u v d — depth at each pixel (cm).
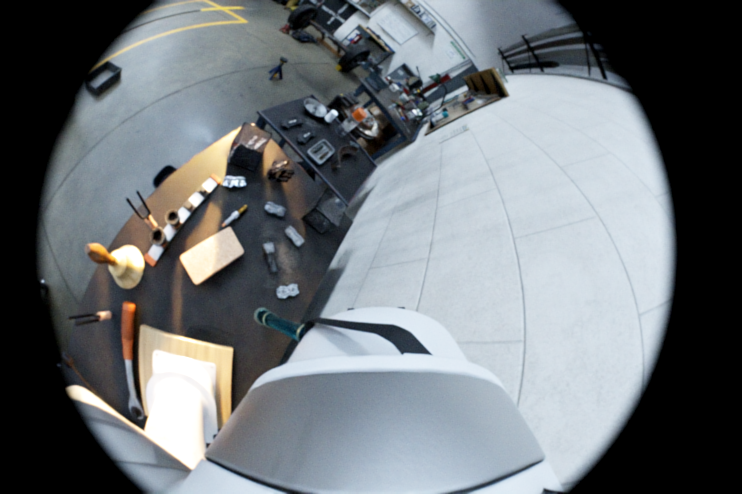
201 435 9.3
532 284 20.6
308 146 77.9
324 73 232.2
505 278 25.2
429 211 55.9
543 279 19.4
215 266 28.7
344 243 86.5
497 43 175.4
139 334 16.4
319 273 48.1
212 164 32.6
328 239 52.3
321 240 50.6
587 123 17.9
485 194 41.7
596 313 9.4
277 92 160.9
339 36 314.3
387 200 87.5
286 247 43.1
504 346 18.7
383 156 193.5
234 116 123.6
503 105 72.4
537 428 7.5
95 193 35.1
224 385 24.5
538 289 19.3
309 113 80.5
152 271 21.3
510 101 69.3
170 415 8.0
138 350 15.2
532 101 50.3
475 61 248.1
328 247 51.7
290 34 194.4
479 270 30.3
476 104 104.6
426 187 68.7
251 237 37.6
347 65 252.9
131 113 47.0
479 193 43.8
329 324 5.5
